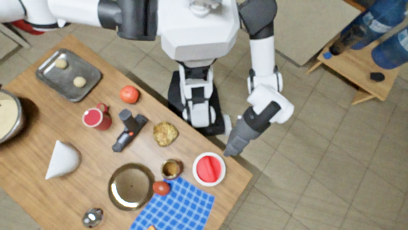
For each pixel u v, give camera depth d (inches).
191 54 26.04
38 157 31.15
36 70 34.40
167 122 33.30
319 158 67.36
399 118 73.71
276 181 64.26
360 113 73.32
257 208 61.49
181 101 63.20
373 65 65.81
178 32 22.31
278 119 19.91
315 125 70.82
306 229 60.58
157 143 32.67
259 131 21.41
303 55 68.98
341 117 72.35
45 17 21.68
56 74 35.37
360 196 64.51
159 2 22.99
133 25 22.27
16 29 74.50
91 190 30.25
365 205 63.78
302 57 69.98
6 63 70.27
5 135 28.05
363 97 69.10
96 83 35.40
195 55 26.50
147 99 35.12
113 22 22.11
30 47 72.19
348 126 71.48
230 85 73.28
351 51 66.92
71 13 21.75
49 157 31.25
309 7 54.37
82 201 29.73
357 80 63.71
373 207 63.75
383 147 69.96
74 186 30.26
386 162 68.42
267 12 23.02
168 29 21.97
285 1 57.42
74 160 29.81
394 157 69.13
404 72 72.60
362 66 65.42
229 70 75.05
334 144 69.27
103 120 30.39
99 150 32.06
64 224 28.70
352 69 64.82
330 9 51.34
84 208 29.47
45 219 28.74
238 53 77.52
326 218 61.86
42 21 21.74
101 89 35.13
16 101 29.55
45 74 35.23
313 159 67.13
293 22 61.20
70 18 22.22
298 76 76.24
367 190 65.22
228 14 22.71
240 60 76.67
